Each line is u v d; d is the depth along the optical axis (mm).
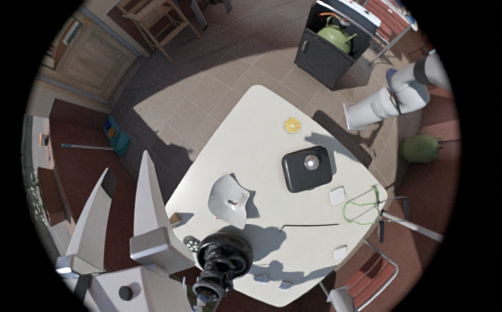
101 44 881
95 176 918
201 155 531
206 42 1366
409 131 1024
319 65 945
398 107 217
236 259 371
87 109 1112
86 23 513
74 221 452
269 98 511
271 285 474
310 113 1207
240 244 420
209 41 1362
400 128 1052
